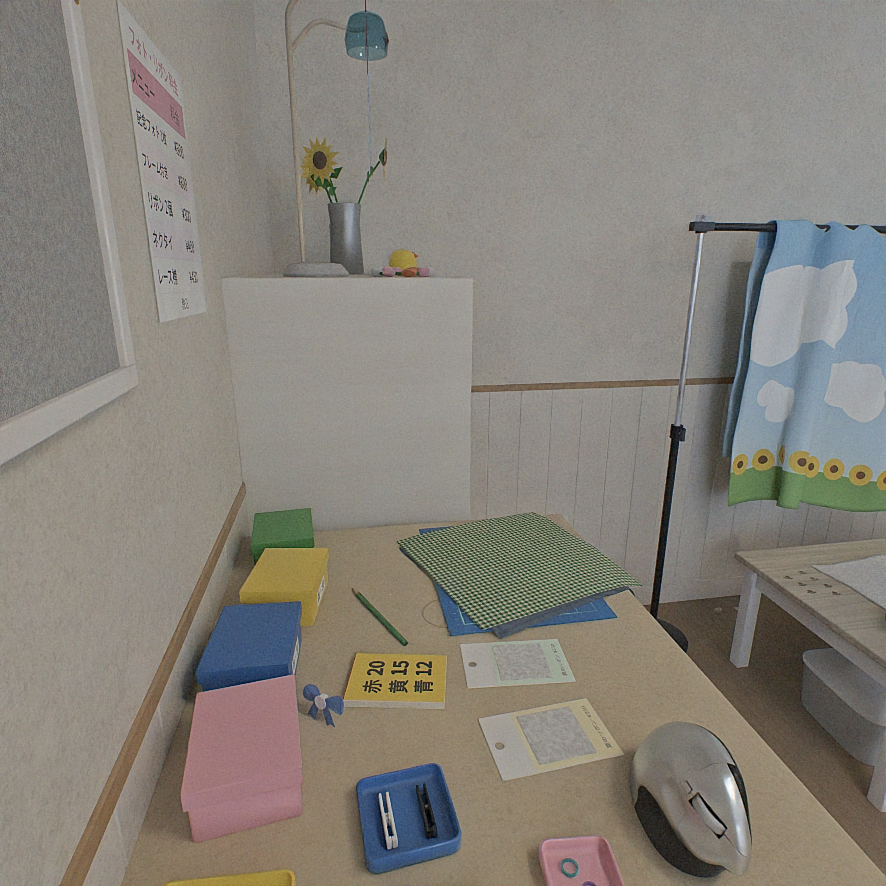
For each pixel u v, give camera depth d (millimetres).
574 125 1626
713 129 1697
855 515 2209
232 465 901
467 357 985
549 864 431
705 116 1683
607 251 1746
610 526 2027
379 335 948
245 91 1225
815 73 1703
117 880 414
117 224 478
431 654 670
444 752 534
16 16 322
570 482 1948
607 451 1941
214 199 863
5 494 305
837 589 1551
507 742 544
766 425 1798
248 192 1199
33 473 333
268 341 919
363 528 993
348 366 953
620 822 467
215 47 926
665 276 1801
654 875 427
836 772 1435
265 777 448
